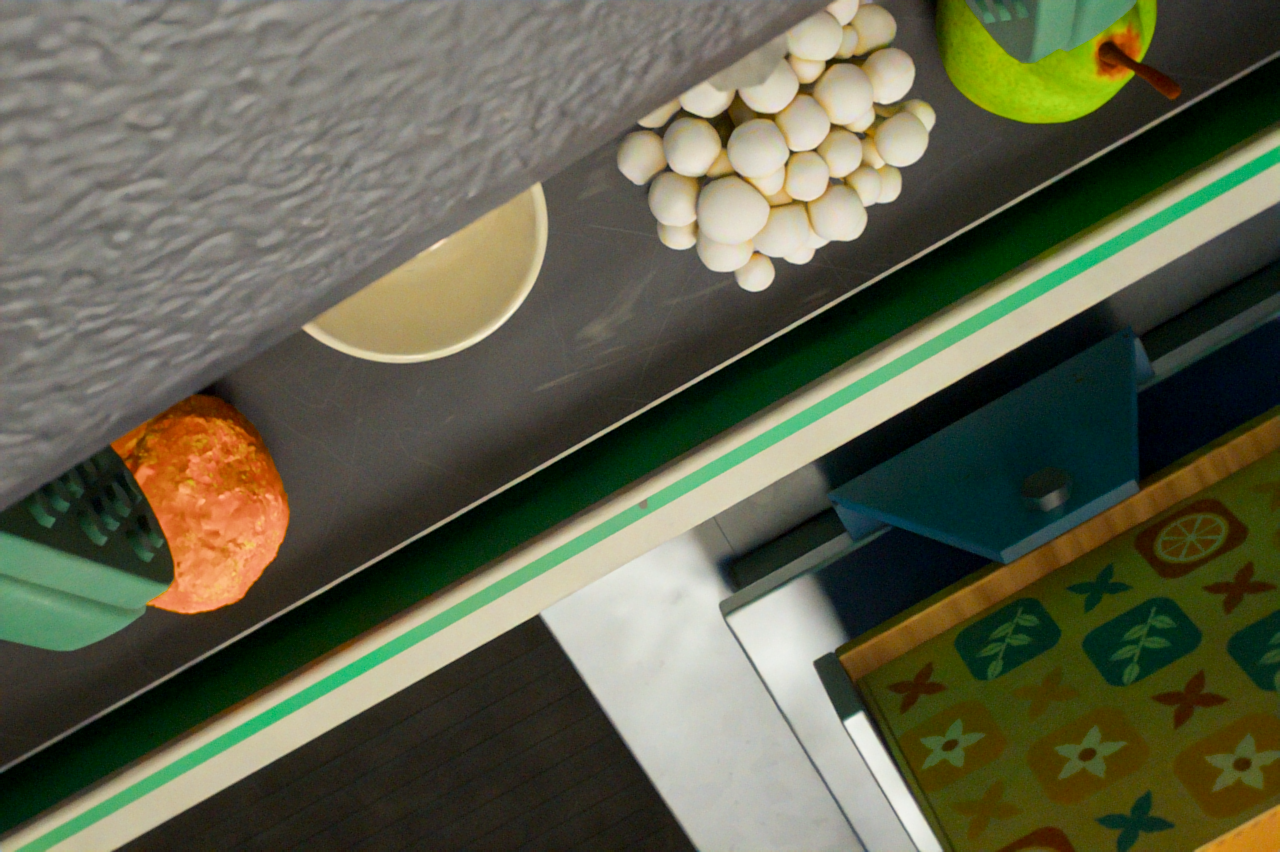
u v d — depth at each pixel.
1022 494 0.876
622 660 1.057
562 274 0.675
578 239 0.671
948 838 0.770
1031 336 0.680
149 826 0.698
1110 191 0.692
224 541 0.619
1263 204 0.674
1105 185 0.698
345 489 0.695
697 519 0.686
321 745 1.661
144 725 0.718
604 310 0.684
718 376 0.724
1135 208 0.668
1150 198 0.669
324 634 0.707
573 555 0.683
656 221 0.674
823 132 0.588
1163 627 0.810
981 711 0.823
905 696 0.857
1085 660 0.817
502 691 1.671
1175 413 0.979
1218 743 0.740
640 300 0.685
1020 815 0.760
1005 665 0.841
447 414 0.690
